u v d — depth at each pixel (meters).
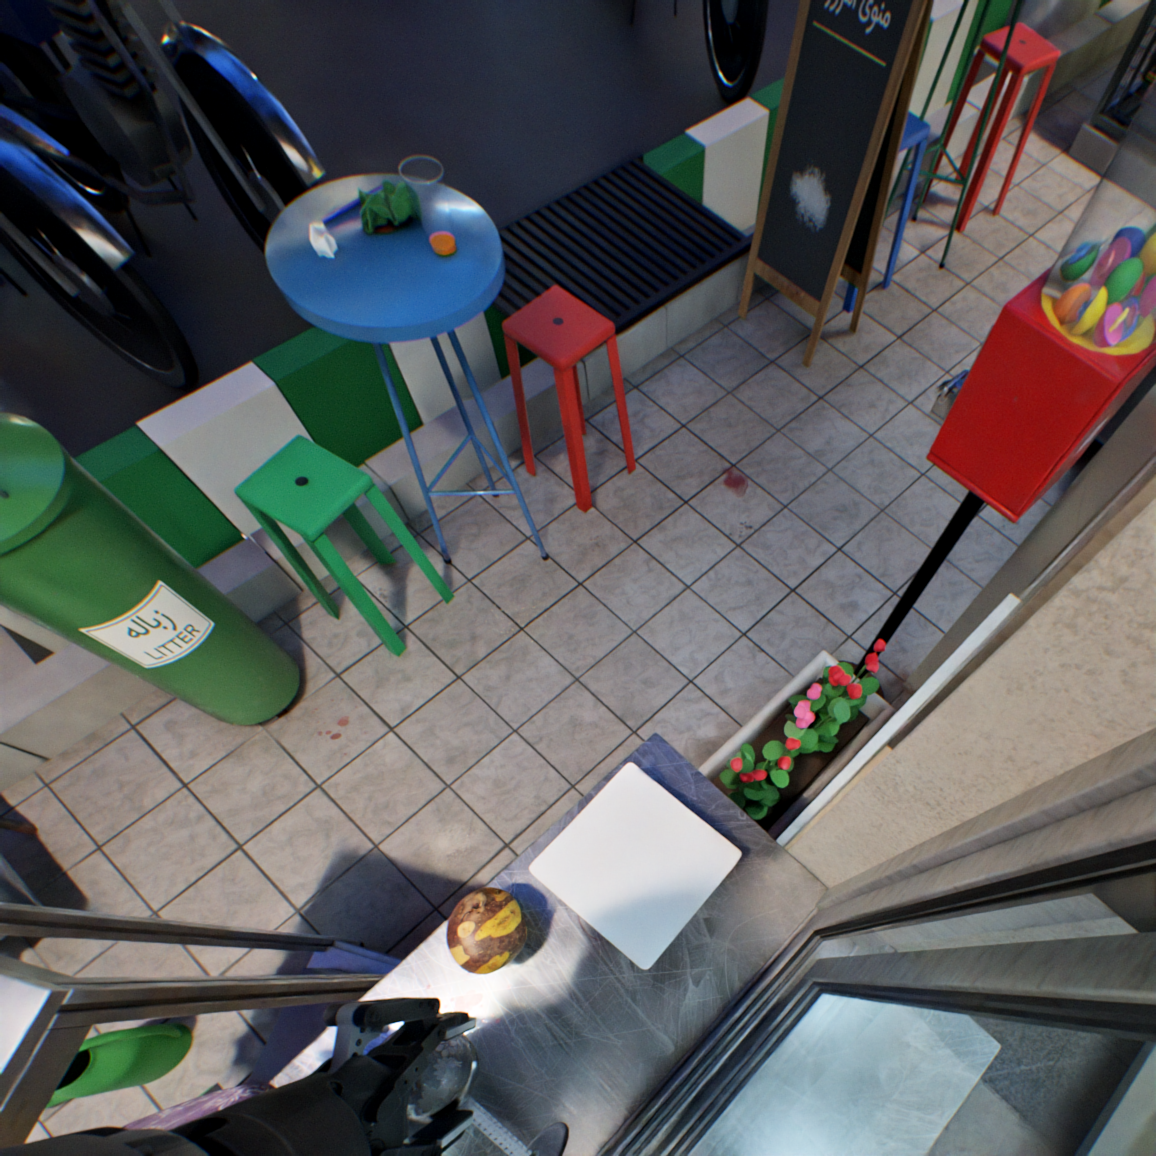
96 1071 1.105
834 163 1.634
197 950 1.355
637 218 1.989
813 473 1.919
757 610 1.746
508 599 1.692
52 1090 0.441
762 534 1.830
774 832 1.120
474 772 1.530
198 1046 1.296
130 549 1.025
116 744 1.479
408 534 1.426
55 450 0.911
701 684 1.657
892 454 1.969
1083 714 0.186
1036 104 2.089
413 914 1.414
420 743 1.542
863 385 2.053
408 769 1.519
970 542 1.884
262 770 1.489
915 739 0.260
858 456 1.956
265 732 1.519
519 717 1.585
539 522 1.777
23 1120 0.426
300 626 1.615
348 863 1.437
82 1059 1.184
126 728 1.493
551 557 1.746
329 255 1.022
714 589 1.755
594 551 1.762
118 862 1.396
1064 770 0.209
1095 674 0.173
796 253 1.845
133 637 1.104
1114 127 2.411
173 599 1.122
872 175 1.703
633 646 1.676
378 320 0.989
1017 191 2.455
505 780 1.530
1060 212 2.440
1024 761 0.221
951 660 1.062
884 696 1.693
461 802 1.504
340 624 1.625
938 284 2.242
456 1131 0.296
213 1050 1.296
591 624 1.687
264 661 1.384
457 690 1.594
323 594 1.542
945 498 1.931
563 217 1.964
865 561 1.831
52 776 1.443
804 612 1.757
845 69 1.495
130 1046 1.152
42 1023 0.418
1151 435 0.871
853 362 2.086
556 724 1.588
